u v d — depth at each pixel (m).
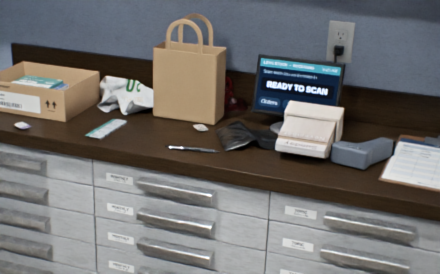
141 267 1.832
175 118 1.921
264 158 1.690
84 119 1.905
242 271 1.738
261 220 1.667
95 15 2.136
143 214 1.743
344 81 1.942
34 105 1.897
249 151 1.728
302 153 1.646
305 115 1.731
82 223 1.858
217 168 1.633
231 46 2.020
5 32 2.270
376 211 1.558
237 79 2.028
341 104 1.948
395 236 1.531
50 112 1.887
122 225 1.815
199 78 1.853
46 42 2.230
